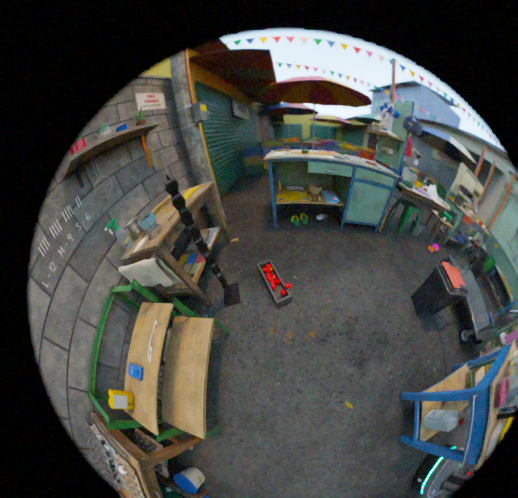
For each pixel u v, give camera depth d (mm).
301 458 528
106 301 409
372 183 1016
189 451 482
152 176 599
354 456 490
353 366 839
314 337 960
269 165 962
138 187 510
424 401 473
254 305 1096
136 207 562
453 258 965
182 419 456
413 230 1465
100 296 369
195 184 1223
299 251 1370
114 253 462
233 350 924
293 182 1592
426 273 1219
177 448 334
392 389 714
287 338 963
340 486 345
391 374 772
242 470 459
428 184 2035
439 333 859
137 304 662
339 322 1005
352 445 544
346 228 1569
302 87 965
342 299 1097
